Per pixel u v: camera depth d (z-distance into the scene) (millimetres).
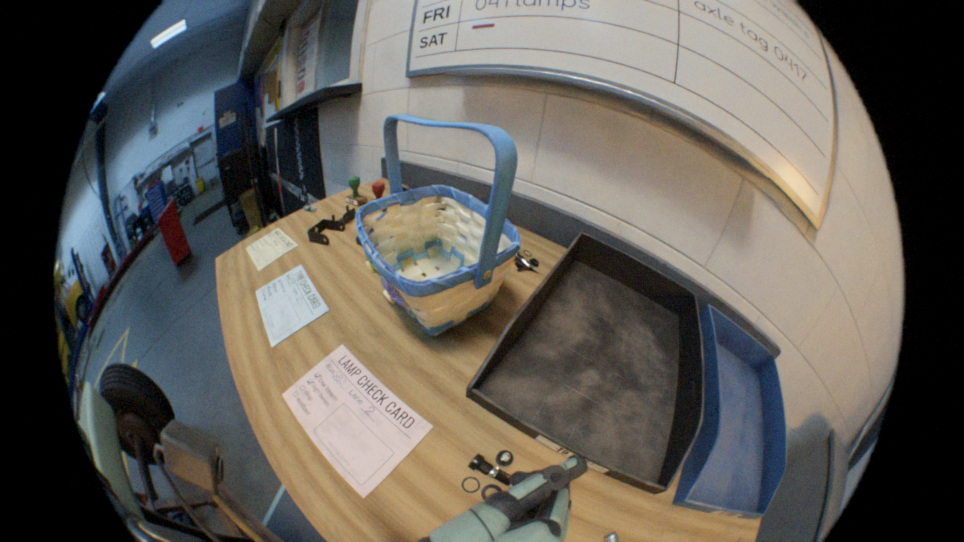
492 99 435
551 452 206
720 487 122
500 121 457
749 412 195
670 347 311
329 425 195
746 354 273
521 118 428
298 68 898
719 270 317
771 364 214
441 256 405
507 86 400
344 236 454
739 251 270
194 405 630
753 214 220
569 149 410
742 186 217
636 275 395
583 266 447
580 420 229
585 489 172
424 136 592
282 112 773
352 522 127
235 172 1627
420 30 377
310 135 963
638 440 205
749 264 260
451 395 248
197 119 2506
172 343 810
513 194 506
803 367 158
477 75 395
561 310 353
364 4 358
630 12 154
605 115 331
